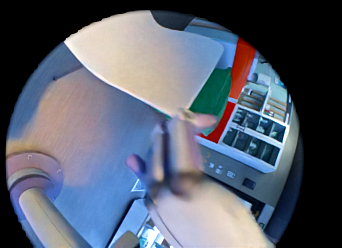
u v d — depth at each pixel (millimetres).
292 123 2386
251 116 2406
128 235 550
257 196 2357
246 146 2497
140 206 2386
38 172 718
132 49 453
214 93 942
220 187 61
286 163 2298
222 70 905
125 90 389
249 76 1117
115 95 1085
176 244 77
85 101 884
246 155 2214
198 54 442
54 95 692
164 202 71
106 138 1230
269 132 2267
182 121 87
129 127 1448
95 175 1329
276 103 2564
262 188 2358
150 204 89
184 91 399
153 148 103
